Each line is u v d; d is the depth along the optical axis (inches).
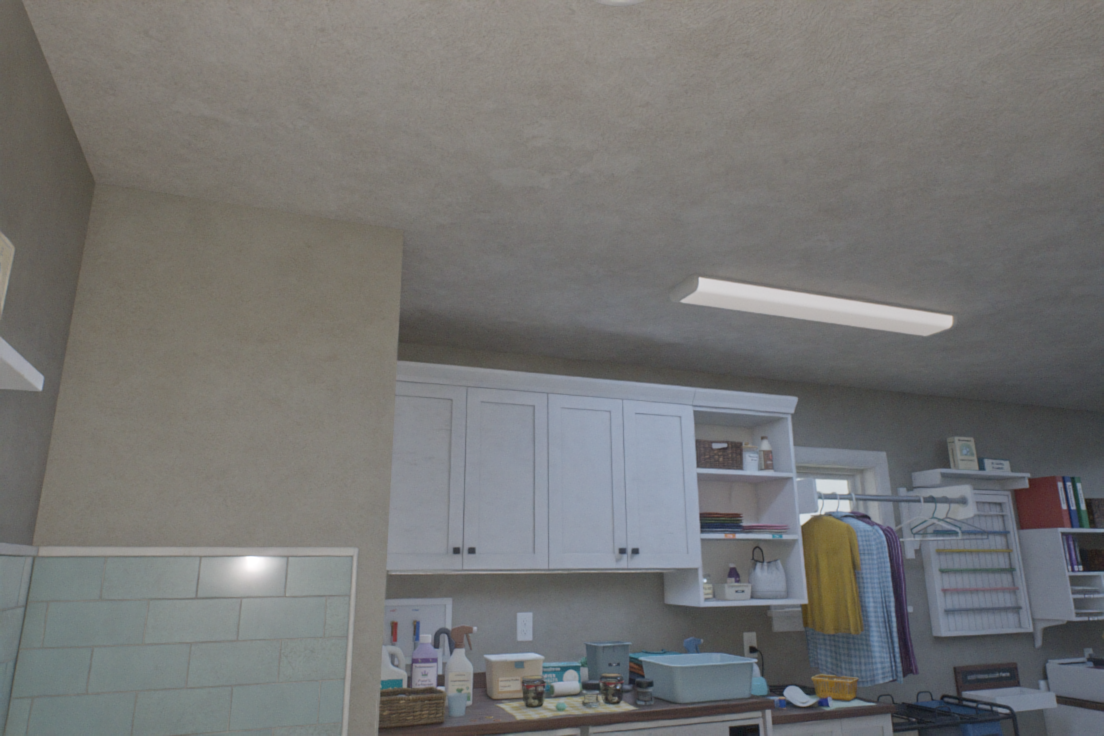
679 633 136.12
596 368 143.49
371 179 75.77
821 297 107.96
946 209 82.86
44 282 62.66
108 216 75.69
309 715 70.84
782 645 143.30
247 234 80.37
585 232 88.10
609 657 116.12
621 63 58.44
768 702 105.71
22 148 54.46
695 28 54.67
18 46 51.76
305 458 76.84
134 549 68.78
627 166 73.56
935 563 159.30
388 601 118.71
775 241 90.84
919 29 54.90
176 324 75.50
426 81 60.49
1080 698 157.27
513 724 92.25
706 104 63.71
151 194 77.76
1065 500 166.76
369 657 74.37
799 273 100.89
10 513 59.74
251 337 77.86
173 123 66.02
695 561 126.42
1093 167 74.22
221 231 79.44
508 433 120.19
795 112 64.91
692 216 84.20
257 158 71.76
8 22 49.59
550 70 59.23
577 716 95.39
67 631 65.60
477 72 59.42
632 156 71.76
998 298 110.85
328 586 74.25
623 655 117.11
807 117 65.65
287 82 60.52
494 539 115.05
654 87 61.41
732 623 140.56
